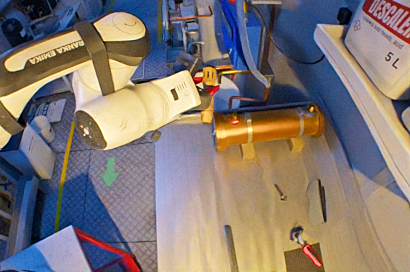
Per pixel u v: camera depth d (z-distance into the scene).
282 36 1.085
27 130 1.605
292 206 0.691
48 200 1.762
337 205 0.663
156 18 3.146
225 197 0.739
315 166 0.755
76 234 0.781
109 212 1.671
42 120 2.078
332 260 0.569
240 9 0.515
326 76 0.754
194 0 1.420
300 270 0.573
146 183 1.776
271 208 0.699
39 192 1.751
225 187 0.758
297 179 0.739
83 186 1.810
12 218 1.419
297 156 0.786
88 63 0.293
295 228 0.650
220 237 0.670
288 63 1.086
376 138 0.294
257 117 0.732
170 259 0.648
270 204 0.706
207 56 1.609
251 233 0.664
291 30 0.964
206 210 0.723
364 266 0.540
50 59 0.248
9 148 1.457
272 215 0.686
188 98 0.401
